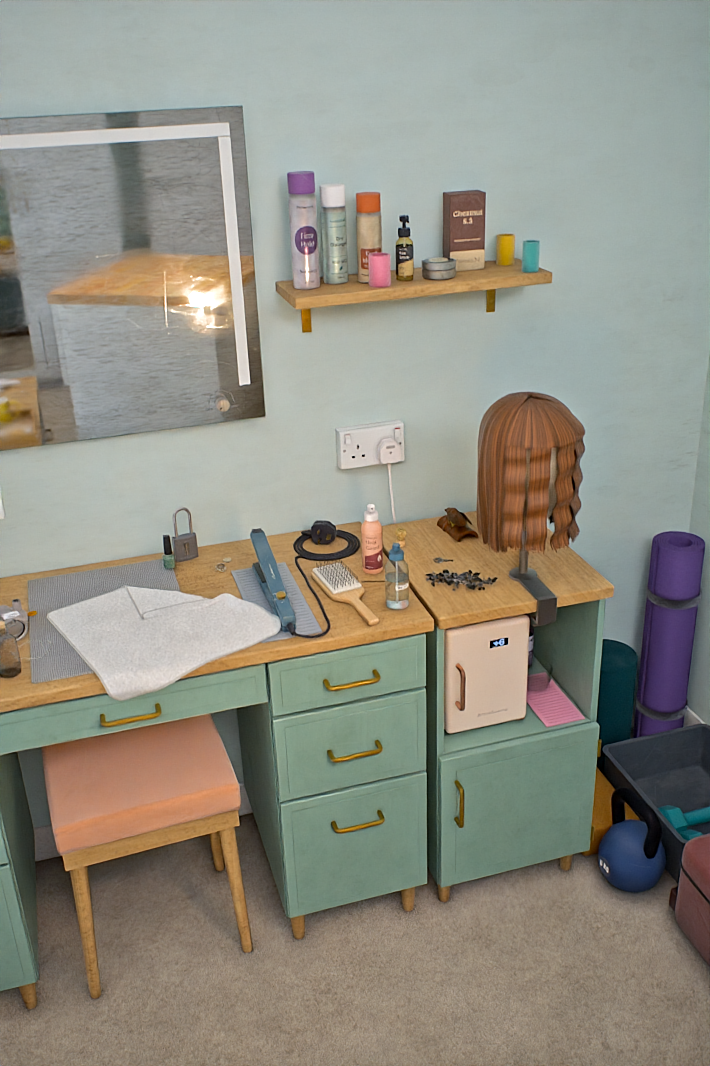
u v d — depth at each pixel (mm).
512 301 2261
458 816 2170
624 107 2157
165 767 2071
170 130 1889
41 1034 2048
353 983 2133
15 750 1806
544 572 2100
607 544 2605
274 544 2260
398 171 2075
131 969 2184
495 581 2073
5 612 1926
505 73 2057
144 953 2222
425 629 1949
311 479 2295
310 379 2199
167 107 1904
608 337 2366
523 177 2155
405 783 2095
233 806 2033
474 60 2030
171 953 2219
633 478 2546
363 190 2070
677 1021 2025
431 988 2115
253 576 2121
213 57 1893
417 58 1997
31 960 2004
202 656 1852
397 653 1956
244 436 2208
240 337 2082
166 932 2272
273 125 1971
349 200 2070
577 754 2197
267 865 2446
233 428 2194
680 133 2216
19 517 2137
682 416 2514
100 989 2125
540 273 2070
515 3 2009
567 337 2336
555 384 2376
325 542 2247
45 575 2164
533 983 2117
